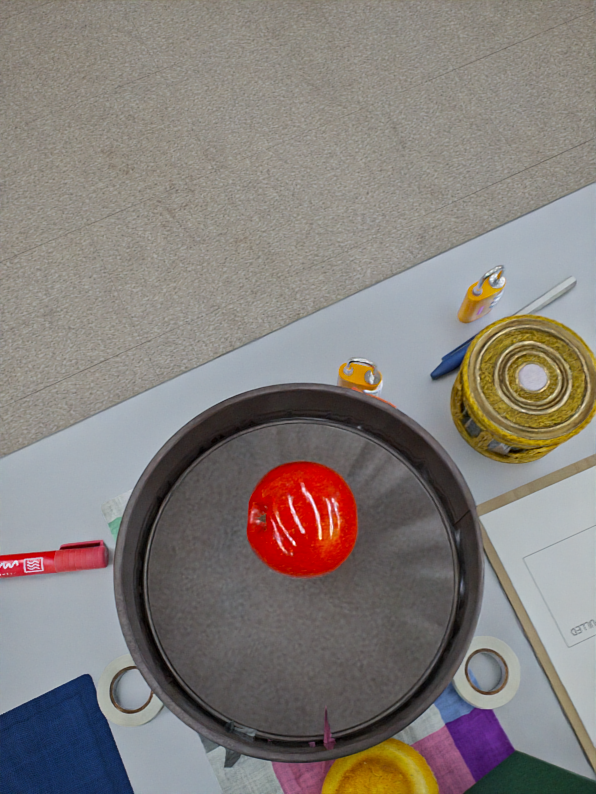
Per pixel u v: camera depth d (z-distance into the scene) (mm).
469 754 517
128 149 1700
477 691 521
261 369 608
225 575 550
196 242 1624
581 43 1803
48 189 1666
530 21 1824
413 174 1682
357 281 1596
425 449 531
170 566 552
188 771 514
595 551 559
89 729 521
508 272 638
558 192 1669
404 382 605
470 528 513
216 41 1800
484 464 584
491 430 537
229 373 607
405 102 1745
